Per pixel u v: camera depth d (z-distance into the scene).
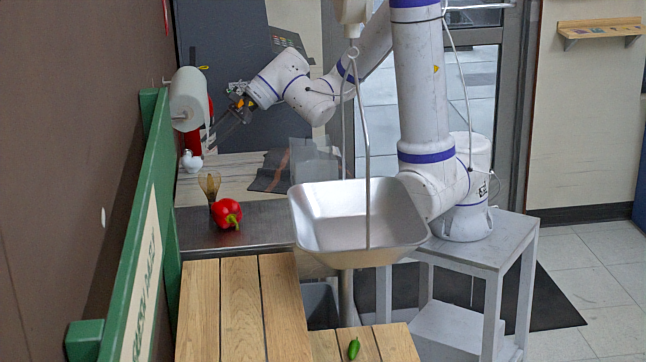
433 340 2.440
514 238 2.275
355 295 3.250
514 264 3.430
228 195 2.215
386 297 2.398
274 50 2.795
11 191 0.726
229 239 1.987
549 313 3.082
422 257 2.263
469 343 2.417
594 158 3.628
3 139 0.714
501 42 3.434
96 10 1.249
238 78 2.791
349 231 1.758
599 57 3.420
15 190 0.739
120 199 1.338
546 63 3.402
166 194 1.497
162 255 1.352
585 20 3.327
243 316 1.655
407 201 1.749
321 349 1.931
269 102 2.353
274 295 1.725
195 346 1.564
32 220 0.788
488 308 2.199
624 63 3.445
